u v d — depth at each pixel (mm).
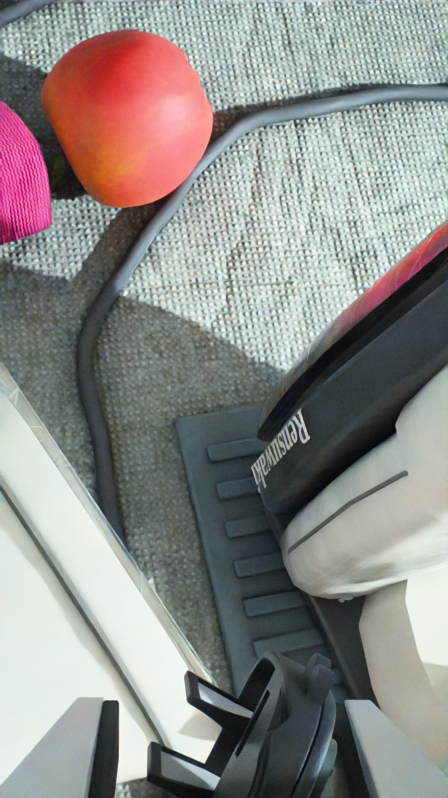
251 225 478
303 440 341
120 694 220
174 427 445
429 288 284
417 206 496
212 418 445
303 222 483
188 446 439
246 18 509
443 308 274
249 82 499
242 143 489
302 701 130
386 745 137
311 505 369
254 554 431
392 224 491
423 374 286
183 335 457
